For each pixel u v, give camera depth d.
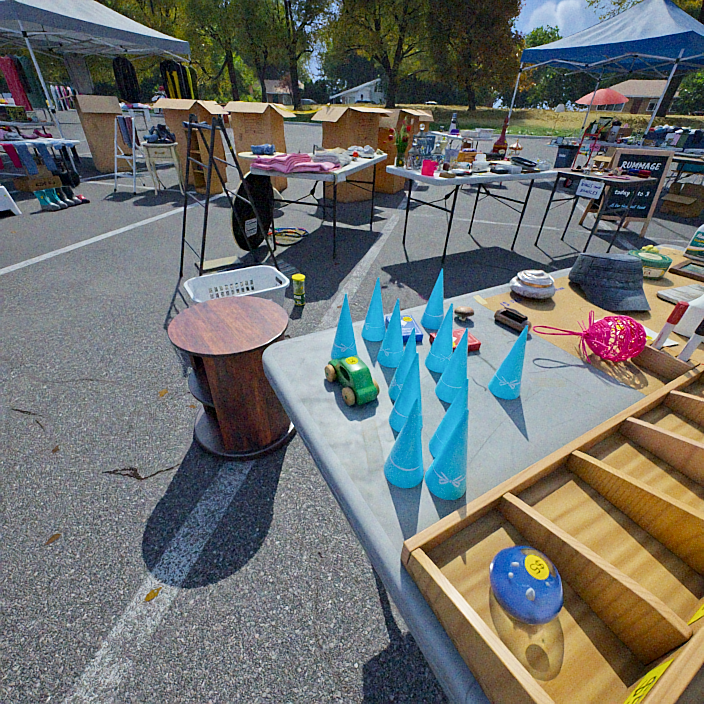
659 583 0.391
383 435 0.570
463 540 0.423
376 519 0.453
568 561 0.378
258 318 1.308
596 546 0.423
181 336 1.190
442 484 0.472
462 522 0.418
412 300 2.638
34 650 0.902
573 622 0.358
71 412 1.582
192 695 0.845
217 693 0.849
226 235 3.752
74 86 6.927
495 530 0.434
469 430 0.586
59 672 0.870
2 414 1.557
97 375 1.798
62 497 1.247
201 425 1.497
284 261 3.195
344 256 3.359
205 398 1.290
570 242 4.006
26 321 2.196
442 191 6.259
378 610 1.002
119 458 1.390
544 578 0.335
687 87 43.552
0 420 1.528
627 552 0.418
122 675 0.870
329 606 1.006
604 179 3.089
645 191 4.102
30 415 1.558
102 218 4.101
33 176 5.106
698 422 0.599
